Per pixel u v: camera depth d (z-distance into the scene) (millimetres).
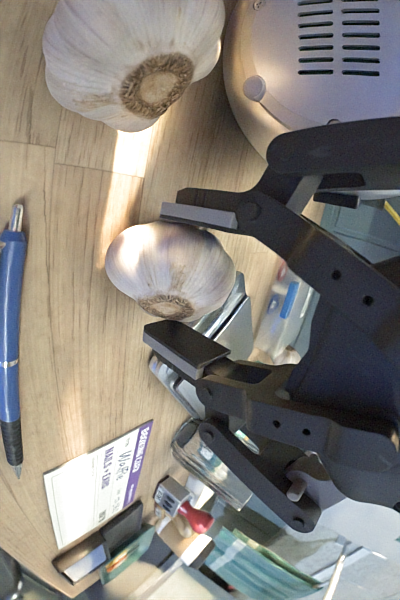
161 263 91
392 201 332
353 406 57
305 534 526
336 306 53
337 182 69
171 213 93
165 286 94
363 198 108
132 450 192
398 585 340
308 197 73
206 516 244
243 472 83
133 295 100
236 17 77
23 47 50
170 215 94
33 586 568
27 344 95
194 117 118
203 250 94
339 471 59
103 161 93
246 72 85
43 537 140
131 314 139
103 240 108
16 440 93
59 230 90
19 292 78
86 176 90
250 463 80
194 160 131
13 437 91
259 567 468
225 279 97
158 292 96
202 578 769
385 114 63
